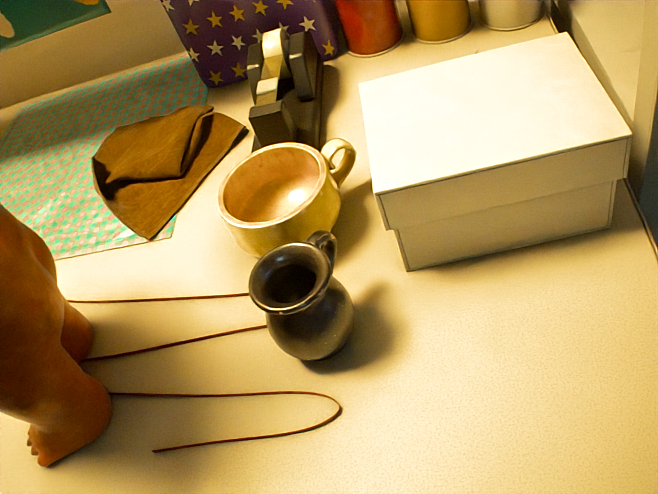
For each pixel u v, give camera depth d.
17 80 0.797
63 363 0.369
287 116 0.505
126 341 0.458
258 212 0.489
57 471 0.396
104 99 0.739
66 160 0.668
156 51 0.760
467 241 0.398
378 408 0.360
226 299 0.456
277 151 0.471
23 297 0.332
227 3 0.585
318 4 0.586
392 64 0.597
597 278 0.372
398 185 0.351
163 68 0.744
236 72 0.652
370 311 0.409
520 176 0.346
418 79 0.413
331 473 0.341
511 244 0.402
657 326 0.338
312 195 0.418
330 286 0.366
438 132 0.371
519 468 0.311
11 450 0.420
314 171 0.476
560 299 0.371
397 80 0.420
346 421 0.361
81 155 0.665
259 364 0.408
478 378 0.353
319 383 0.384
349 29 0.603
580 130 0.336
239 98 0.641
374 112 0.403
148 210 0.553
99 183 0.600
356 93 0.582
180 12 0.593
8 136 0.763
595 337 0.346
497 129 0.357
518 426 0.326
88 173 0.634
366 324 0.403
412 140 0.373
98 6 0.532
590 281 0.372
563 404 0.326
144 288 0.491
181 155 0.569
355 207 0.479
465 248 0.404
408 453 0.336
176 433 0.390
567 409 0.324
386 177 0.358
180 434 0.389
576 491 0.294
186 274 0.487
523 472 0.309
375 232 0.455
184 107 0.636
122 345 0.456
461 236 0.394
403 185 0.350
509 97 0.373
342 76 0.609
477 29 0.595
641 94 0.405
